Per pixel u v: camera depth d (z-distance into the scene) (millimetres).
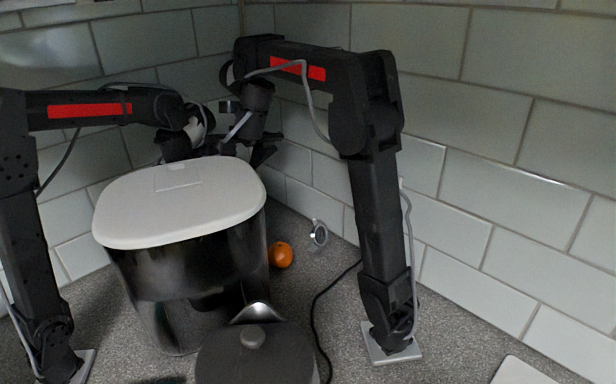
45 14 515
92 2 352
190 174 550
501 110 439
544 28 366
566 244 440
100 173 677
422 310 624
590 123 368
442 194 560
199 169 564
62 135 604
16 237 405
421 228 622
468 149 496
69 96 422
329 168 748
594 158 378
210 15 708
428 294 655
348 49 587
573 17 341
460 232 563
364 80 415
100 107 463
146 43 643
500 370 507
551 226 447
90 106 450
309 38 641
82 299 676
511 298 535
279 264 716
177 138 593
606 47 329
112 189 519
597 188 387
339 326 604
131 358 561
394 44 517
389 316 525
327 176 763
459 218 554
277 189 941
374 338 555
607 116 353
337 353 558
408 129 560
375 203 439
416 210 615
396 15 495
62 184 633
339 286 685
